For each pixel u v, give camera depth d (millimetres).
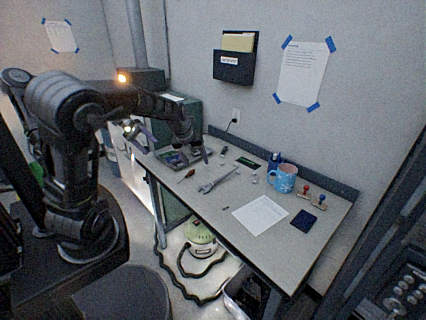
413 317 464
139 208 2065
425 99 689
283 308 1181
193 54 1450
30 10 1902
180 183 1030
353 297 558
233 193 981
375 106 794
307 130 1027
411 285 427
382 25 704
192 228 1501
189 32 1405
